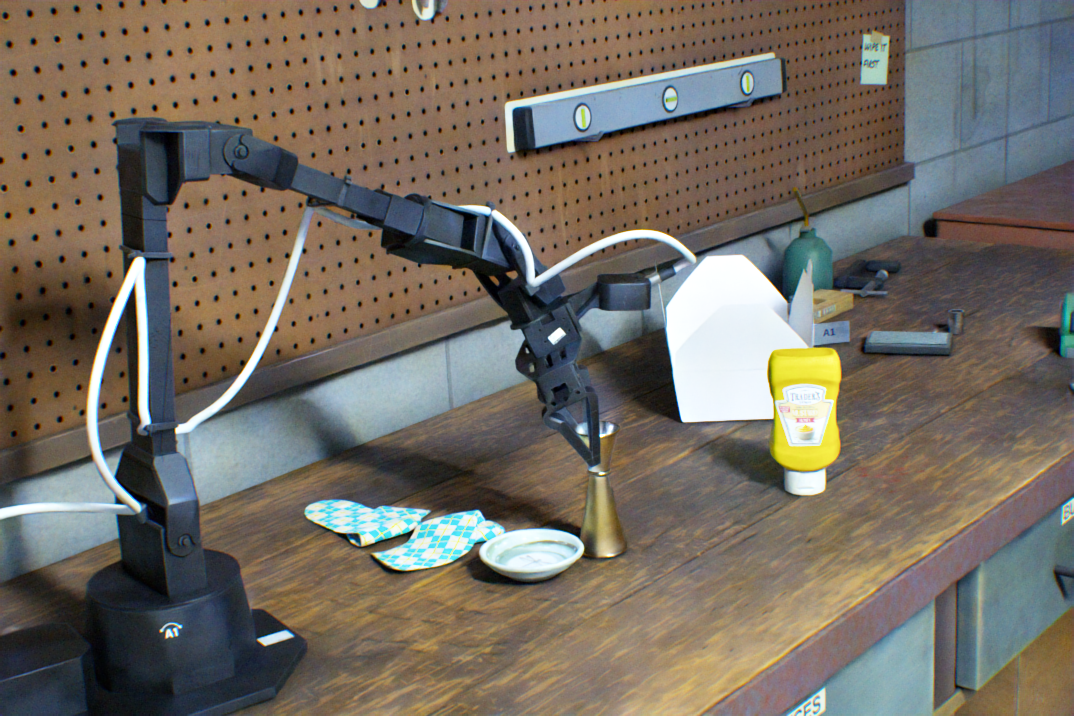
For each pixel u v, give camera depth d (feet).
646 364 7.118
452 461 5.993
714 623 4.529
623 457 5.930
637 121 7.145
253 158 4.102
